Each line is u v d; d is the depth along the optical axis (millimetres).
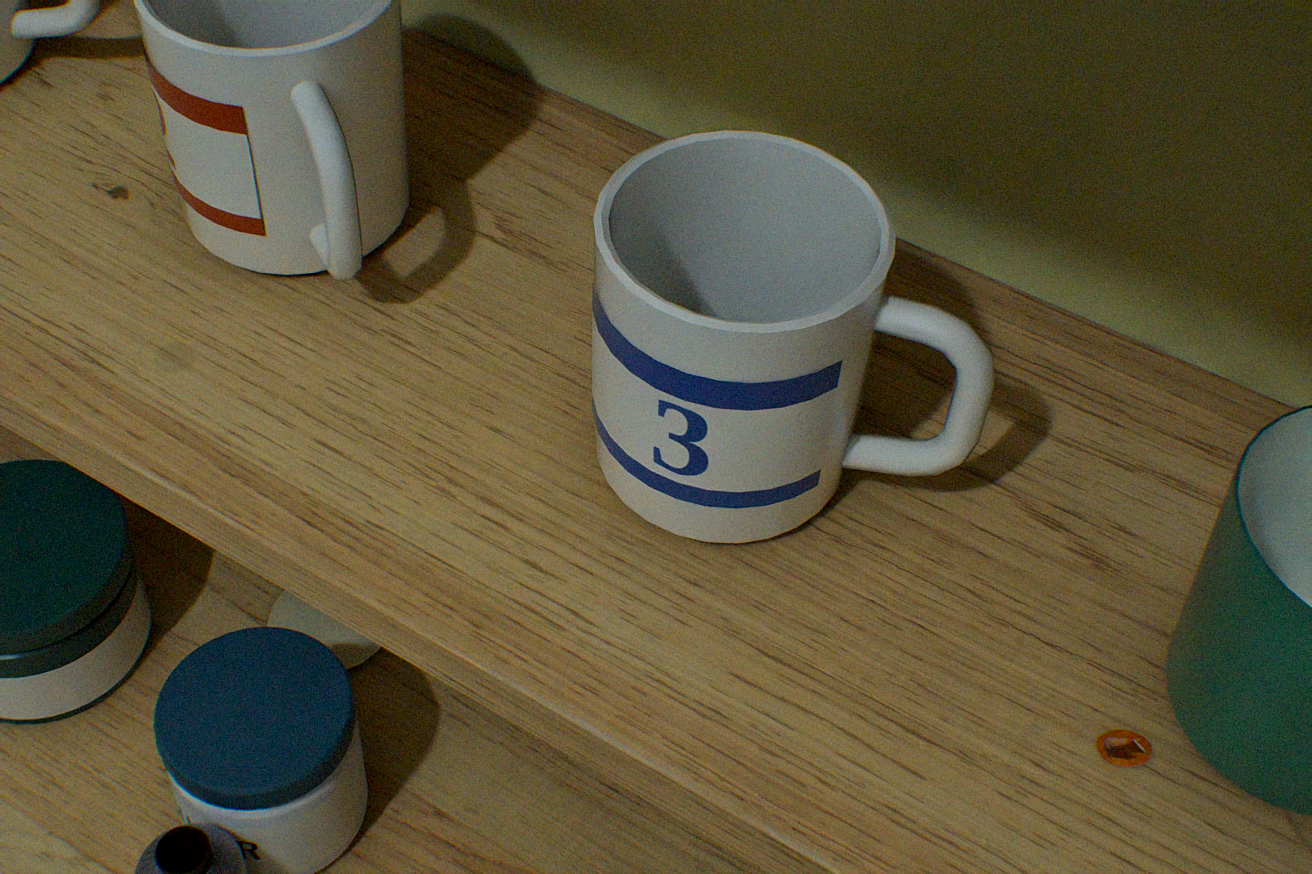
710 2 580
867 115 573
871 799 449
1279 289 528
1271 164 502
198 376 540
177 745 730
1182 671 457
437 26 662
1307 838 446
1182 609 465
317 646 766
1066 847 442
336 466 517
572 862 795
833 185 482
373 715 844
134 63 646
